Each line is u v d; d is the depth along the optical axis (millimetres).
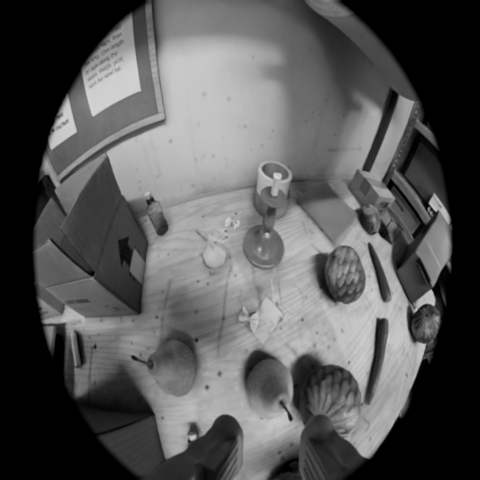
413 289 219
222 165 383
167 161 316
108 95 144
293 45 198
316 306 256
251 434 142
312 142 408
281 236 347
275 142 381
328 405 109
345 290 206
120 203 205
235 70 226
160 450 103
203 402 166
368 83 257
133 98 180
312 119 350
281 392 112
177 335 220
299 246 334
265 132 352
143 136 249
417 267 206
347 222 390
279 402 105
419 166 516
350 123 374
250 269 298
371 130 406
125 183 296
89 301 153
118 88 149
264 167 350
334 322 237
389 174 638
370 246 330
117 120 189
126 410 128
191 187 394
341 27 85
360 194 449
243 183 448
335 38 172
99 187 139
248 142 360
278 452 123
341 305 254
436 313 114
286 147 401
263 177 311
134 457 58
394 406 108
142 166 293
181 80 207
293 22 156
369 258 321
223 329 233
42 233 91
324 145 426
